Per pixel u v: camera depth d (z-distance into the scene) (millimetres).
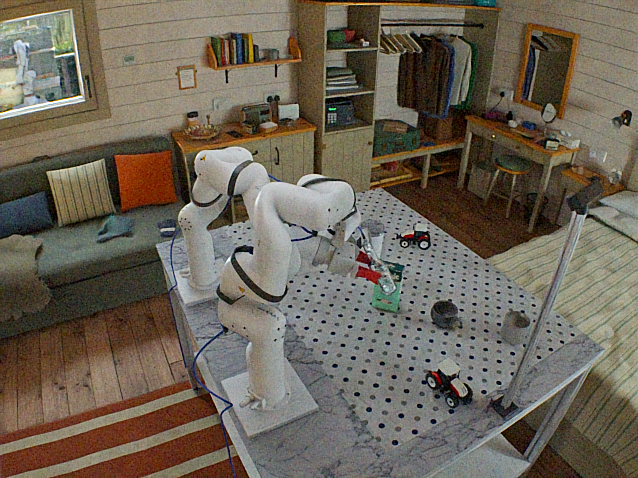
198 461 1958
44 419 2080
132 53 2975
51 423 2055
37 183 2850
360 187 4001
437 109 4036
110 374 2383
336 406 1200
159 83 3177
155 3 2880
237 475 1904
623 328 1905
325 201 962
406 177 4313
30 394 2207
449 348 1384
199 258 1537
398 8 3801
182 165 3326
